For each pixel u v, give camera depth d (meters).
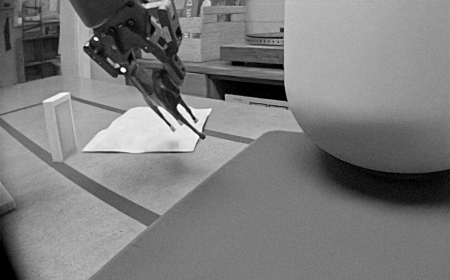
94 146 0.431
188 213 0.323
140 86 0.372
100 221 0.273
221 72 1.120
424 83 0.339
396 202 0.395
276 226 0.327
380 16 0.328
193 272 0.239
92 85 0.863
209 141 0.538
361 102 0.348
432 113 0.346
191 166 0.440
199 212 0.329
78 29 1.195
